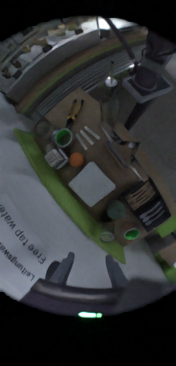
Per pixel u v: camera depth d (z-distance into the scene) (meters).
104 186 0.371
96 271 0.183
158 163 1.121
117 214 0.309
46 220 0.226
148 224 0.358
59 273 0.061
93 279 0.150
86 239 0.289
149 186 0.356
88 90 0.484
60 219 0.274
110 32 0.230
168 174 1.092
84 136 0.398
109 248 0.309
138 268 0.334
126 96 1.129
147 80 0.204
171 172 1.078
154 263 0.606
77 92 0.392
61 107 0.415
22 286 0.051
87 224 0.341
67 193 0.398
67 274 0.068
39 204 0.248
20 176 0.252
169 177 1.090
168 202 0.340
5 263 0.066
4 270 0.055
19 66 0.305
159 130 1.076
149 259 0.597
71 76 0.516
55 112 0.424
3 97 0.416
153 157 1.133
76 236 0.266
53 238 0.196
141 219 0.371
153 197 0.354
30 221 0.182
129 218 0.387
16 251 0.098
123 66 0.412
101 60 0.434
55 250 0.169
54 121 0.428
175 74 0.811
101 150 0.393
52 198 0.320
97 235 0.329
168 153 1.072
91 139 0.398
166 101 0.982
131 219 0.385
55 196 0.320
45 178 0.336
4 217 0.129
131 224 0.370
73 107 0.403
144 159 0.358
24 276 0.069
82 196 0.393
